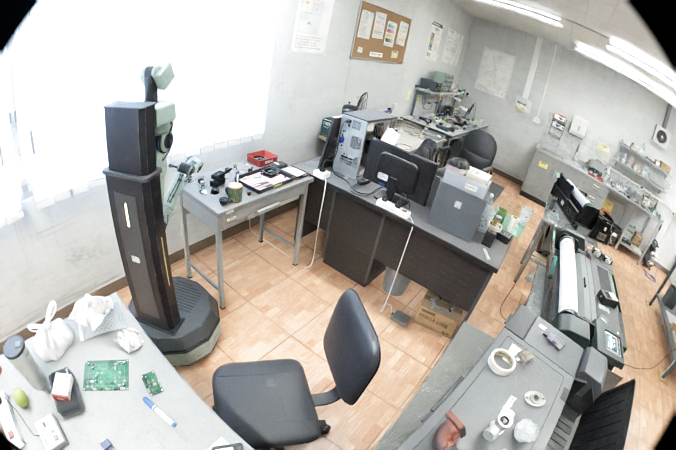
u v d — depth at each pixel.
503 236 1.942
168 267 1.441
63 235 1.543
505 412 0.714
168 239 2.286
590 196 4.181
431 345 2.177
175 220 2.265
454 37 4.455
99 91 1.316
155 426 0.759
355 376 1.035
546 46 4.146
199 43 1.640
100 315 0.925
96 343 0.921
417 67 4.006
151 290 1.440
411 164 1.941
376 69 3.324
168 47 1.496
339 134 2.134
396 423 0.918
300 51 2.386
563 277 1.495
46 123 1.139
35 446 0.536
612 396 0.791
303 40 2.343
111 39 1.198
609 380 1.034
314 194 2.499
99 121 1.388
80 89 1.219
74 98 1.206
